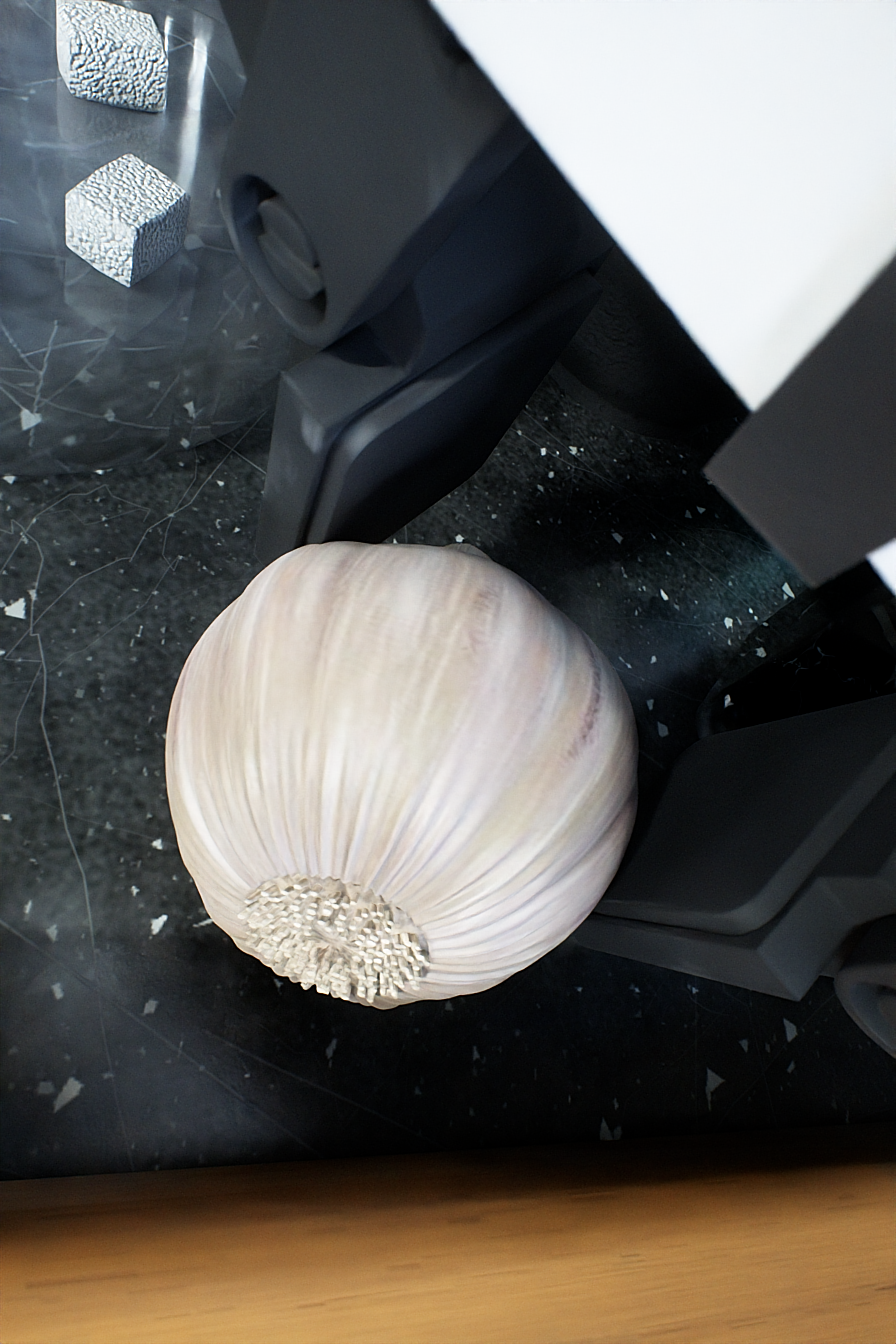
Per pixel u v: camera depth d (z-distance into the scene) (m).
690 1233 0.070
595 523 0.158
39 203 0.135
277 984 0.098
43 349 0.123
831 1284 0.073
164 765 0.104
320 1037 0.098
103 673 0.106
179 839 0.073
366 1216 0.062
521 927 0.069
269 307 0.057
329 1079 0.096
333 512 0.069
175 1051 0.091
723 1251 0.070
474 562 0.073
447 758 0.062
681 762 0.101
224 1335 0.054
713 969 0.067
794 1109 0.121
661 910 0.071
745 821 0.074
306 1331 0.056
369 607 0.065
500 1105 0.103
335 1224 0.060
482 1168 0.074
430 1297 0.060
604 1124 0.108
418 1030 0.103
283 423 0.062
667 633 0.153
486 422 0.082
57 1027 0.087
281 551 0.083
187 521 0.121
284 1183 0.067
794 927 0.060
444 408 0.066
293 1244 0.059
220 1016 0.094
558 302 0.066
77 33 0.131
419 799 0.061
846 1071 0.128
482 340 0.063
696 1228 0.070
